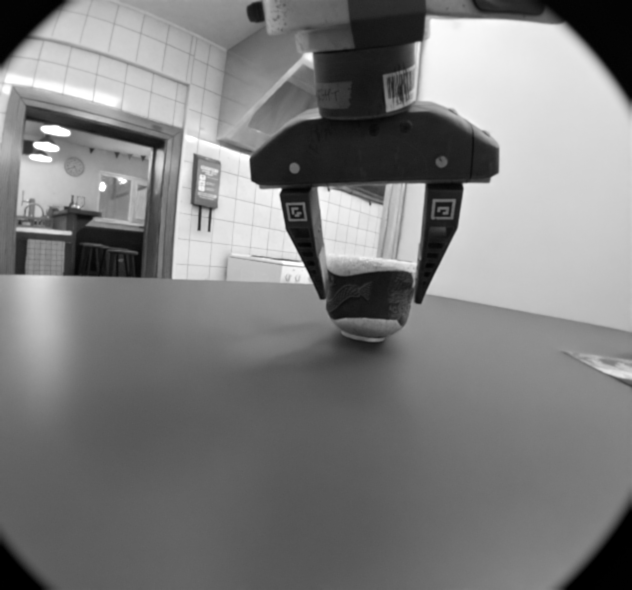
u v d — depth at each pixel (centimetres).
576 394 18.2
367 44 12.2
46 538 5.6
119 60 166.3
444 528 7.5
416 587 5.8
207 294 41.0
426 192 18.4
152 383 13.8
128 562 5.6
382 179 17.5
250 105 186.0
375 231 356.7
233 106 198.7
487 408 15.2
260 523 7.2
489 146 15.3
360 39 11.9
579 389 19.2
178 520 6.9
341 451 10.6
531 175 69.5
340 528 7.3
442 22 80.9
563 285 66.1
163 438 10.0
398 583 5.9
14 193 146.1
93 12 146.5
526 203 70.6
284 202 19.9
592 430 13.4
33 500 6.5
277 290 54.6
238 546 6.5
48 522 6.1
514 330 41.2
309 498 8.2
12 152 141.3
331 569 6.2
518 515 8.0
